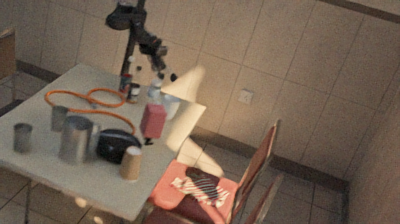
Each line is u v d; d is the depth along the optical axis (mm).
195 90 4062
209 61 3937
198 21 3858
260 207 2031
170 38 3985
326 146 3842
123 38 4127
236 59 3856
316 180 3963
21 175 3365
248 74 3863
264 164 2358
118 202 2039
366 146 3736
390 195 2733
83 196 2039
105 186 2110
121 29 2973
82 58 4327
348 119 3714
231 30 3793
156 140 2494
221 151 4109
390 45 3444
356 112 3677
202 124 4143
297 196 3773
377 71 3531
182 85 4086
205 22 3841
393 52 3453
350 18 3475
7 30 2953
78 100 2684
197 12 3837
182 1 3848
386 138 3283
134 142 2300
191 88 4068
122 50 4168
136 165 2147
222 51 3873
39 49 4448
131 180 2170
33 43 4449
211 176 2871
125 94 2844
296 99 3799
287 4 3588
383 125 3500
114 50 4193
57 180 2083
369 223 2923
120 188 2118
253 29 3733
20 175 3363
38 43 4431
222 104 4021
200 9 3821
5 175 3334
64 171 2143
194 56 3966
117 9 3021
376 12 3405
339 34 3535
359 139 3736
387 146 3182
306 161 3939
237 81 3913
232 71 3899
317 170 3932
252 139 4034
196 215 2566
